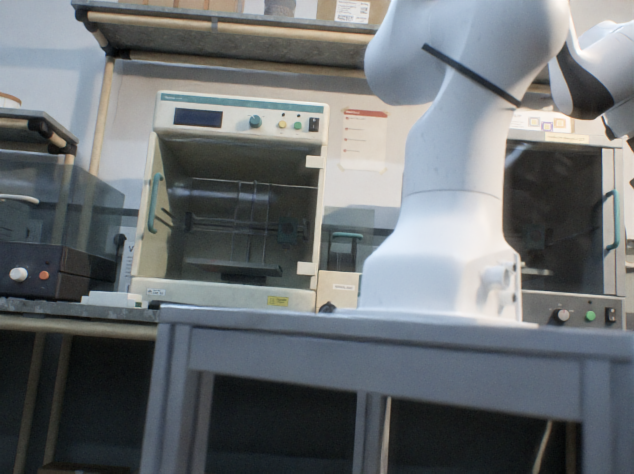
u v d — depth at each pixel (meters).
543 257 1.627
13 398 1.685
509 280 0.526
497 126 0.596
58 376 1.630
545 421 1.718
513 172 1.494
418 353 0.380
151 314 0.995
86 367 1.707
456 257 0.497
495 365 0.354
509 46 0.569
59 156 1.820
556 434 1.712
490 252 0.540
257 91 1.878
